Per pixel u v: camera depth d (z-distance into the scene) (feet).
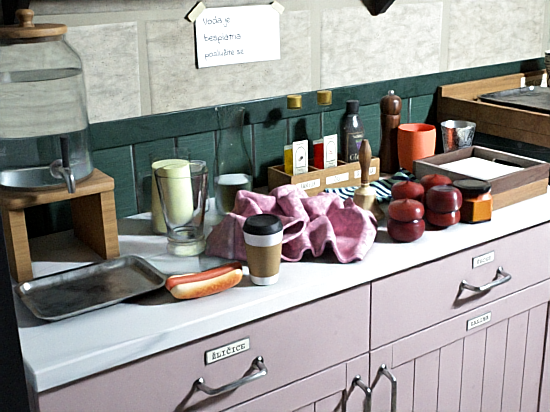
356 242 4.324
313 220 4.643
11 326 2.640
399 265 4.330
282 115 5.605
